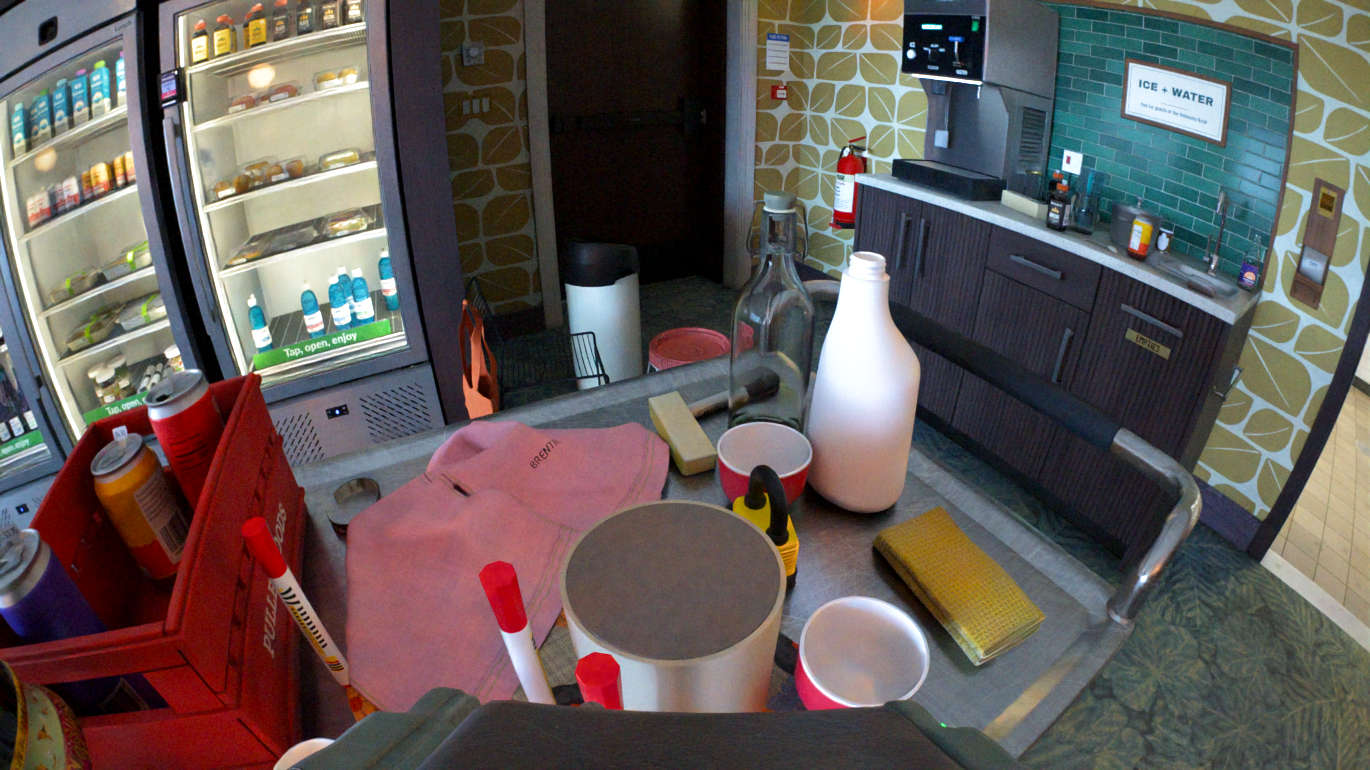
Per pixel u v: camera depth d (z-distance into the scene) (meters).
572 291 2.225
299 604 0.258
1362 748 0.599
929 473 0.497
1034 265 1.539
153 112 1.095
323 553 0.402
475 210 2.578
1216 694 1.010
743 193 3.245
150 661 0.165
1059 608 0.356
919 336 0.584
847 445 0.429
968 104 1.874
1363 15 0.536
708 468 0.510
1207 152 1.317
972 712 0.294
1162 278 1.185
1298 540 1.423
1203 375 1.142
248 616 0.250
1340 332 1.012
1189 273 1.351
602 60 2.821
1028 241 1.575
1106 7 1.431
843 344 0.416
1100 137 1.690
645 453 0.513
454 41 2.142
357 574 0.366
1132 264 1.269
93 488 0.283
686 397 0.621
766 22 2.802
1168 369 1.242
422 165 1.591
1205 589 1.345
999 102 1.751
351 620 0.331
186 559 0.203
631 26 2.793
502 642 0.343
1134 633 1.267
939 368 2.057
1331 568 1.245
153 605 0.306
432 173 1.619
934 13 1.627
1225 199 1.170
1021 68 1.624
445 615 0.352
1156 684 1.102
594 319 2.246
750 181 3.224
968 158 1.964
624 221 3.350
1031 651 0.327
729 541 0.293
